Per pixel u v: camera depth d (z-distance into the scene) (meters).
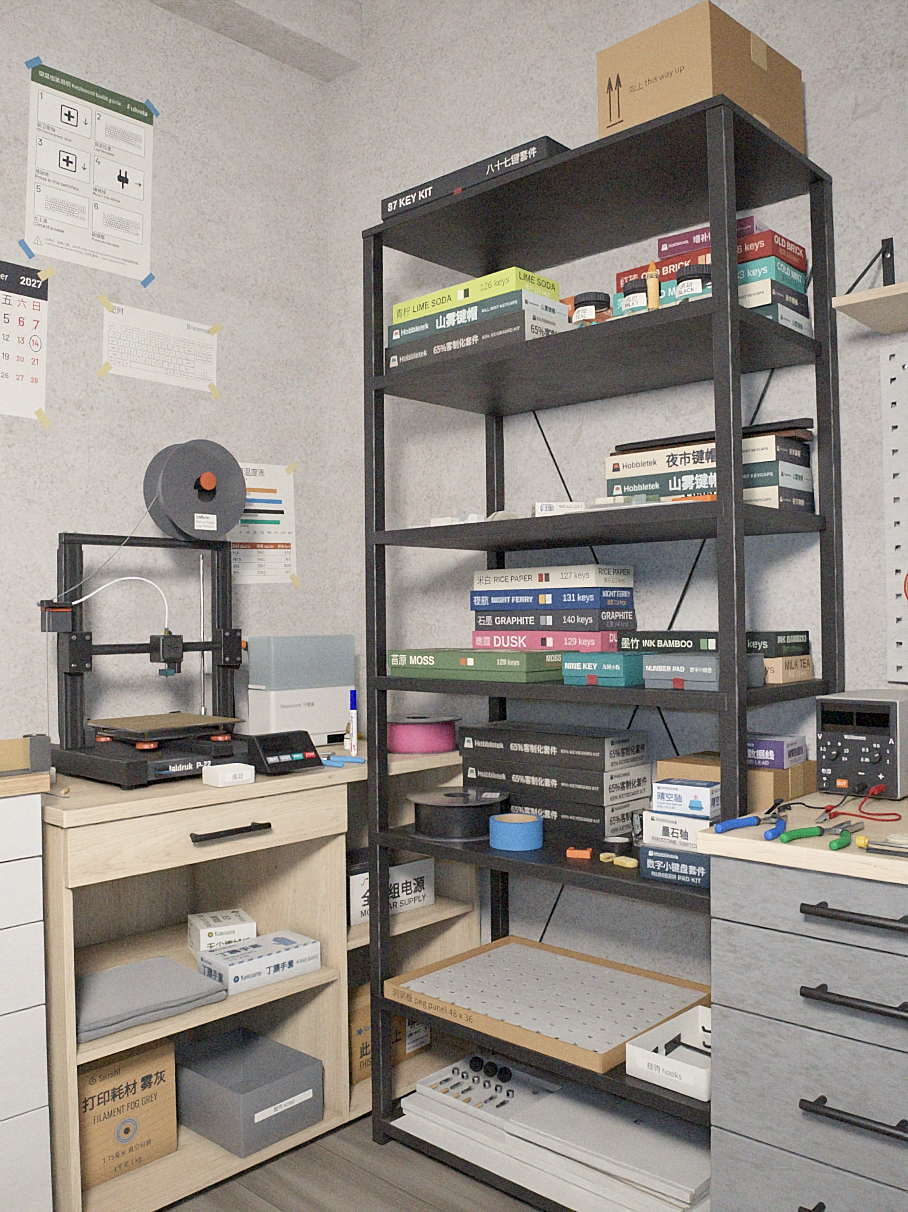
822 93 1.786
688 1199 1.544
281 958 1.949
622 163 1.680
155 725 1.916
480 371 1.845
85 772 1.837
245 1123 1.837
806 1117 1.195
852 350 1.753
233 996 1.866
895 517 1.683
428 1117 1.926
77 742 1.914
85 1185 1.717
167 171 2.365
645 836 1.629
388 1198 1.780
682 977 1.975
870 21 1.724
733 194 1.488
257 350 2.548
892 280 1.702
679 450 1.784
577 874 1.647
